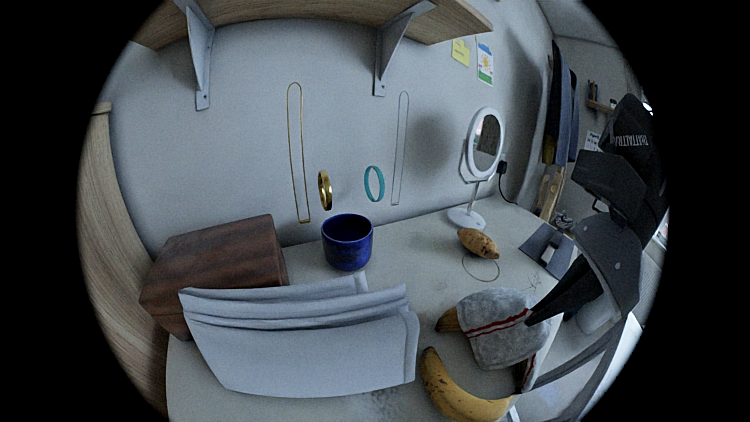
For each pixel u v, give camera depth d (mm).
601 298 387
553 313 94
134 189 123
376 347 118
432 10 137
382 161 369
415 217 471
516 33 326
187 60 102
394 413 101
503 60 372
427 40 245
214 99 170
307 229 362
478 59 334
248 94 197
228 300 117
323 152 305
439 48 284
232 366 90
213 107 175
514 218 489
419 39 247
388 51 230
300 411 93
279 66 197
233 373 88
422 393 121
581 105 585
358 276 154
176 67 95
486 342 143
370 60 253
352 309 143
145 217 156
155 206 168
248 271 153
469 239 330
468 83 364
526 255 324
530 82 500
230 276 142
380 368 122
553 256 302
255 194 278
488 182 624
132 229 123
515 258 319
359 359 118
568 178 925
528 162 807
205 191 225
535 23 320
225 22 97
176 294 97
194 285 116
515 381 101
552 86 347
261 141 245
